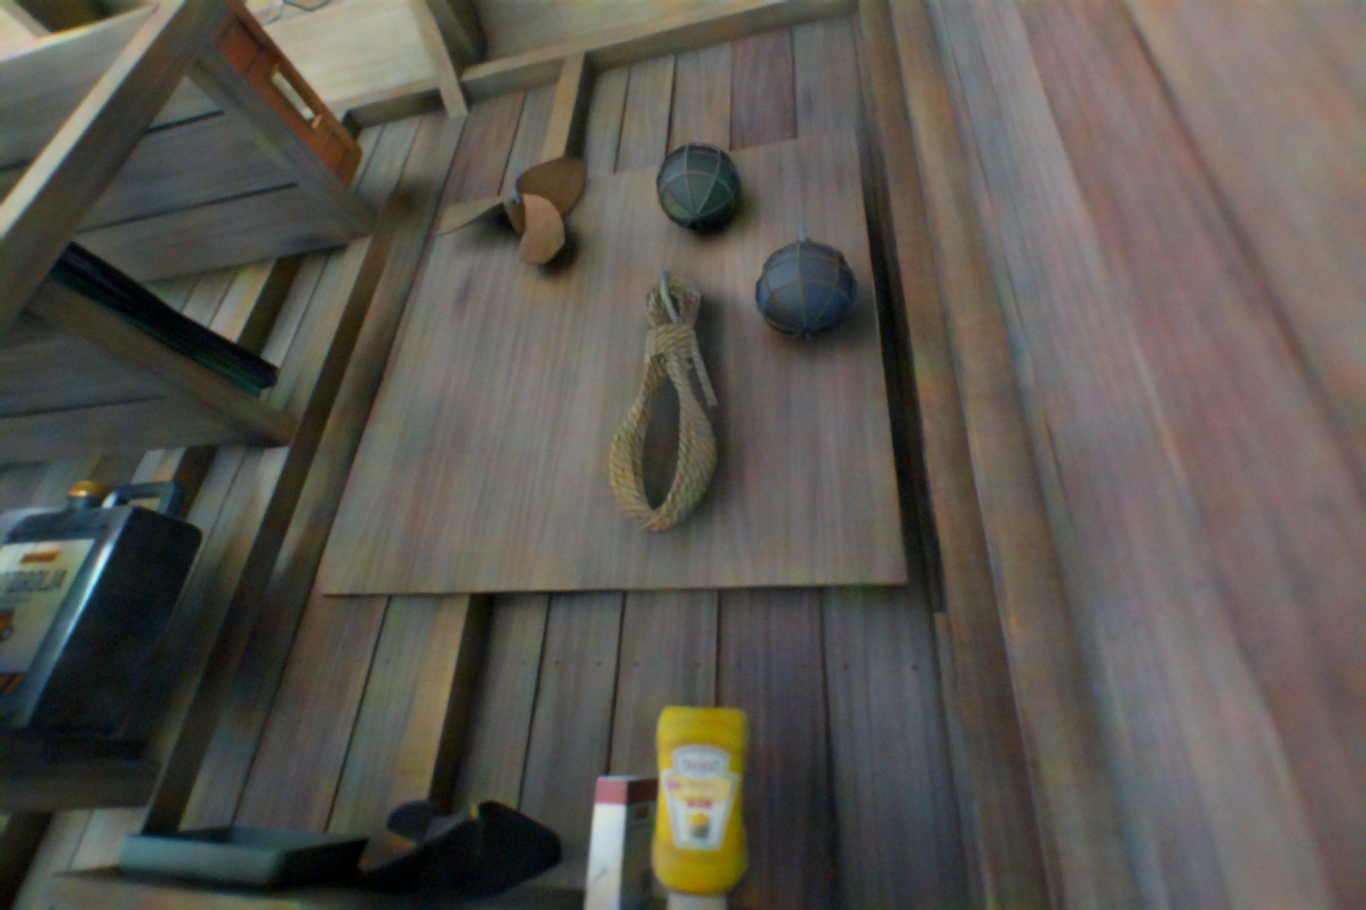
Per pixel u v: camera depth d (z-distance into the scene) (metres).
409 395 0.920
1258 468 0.269
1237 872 0.315
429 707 0.701
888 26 1.061
